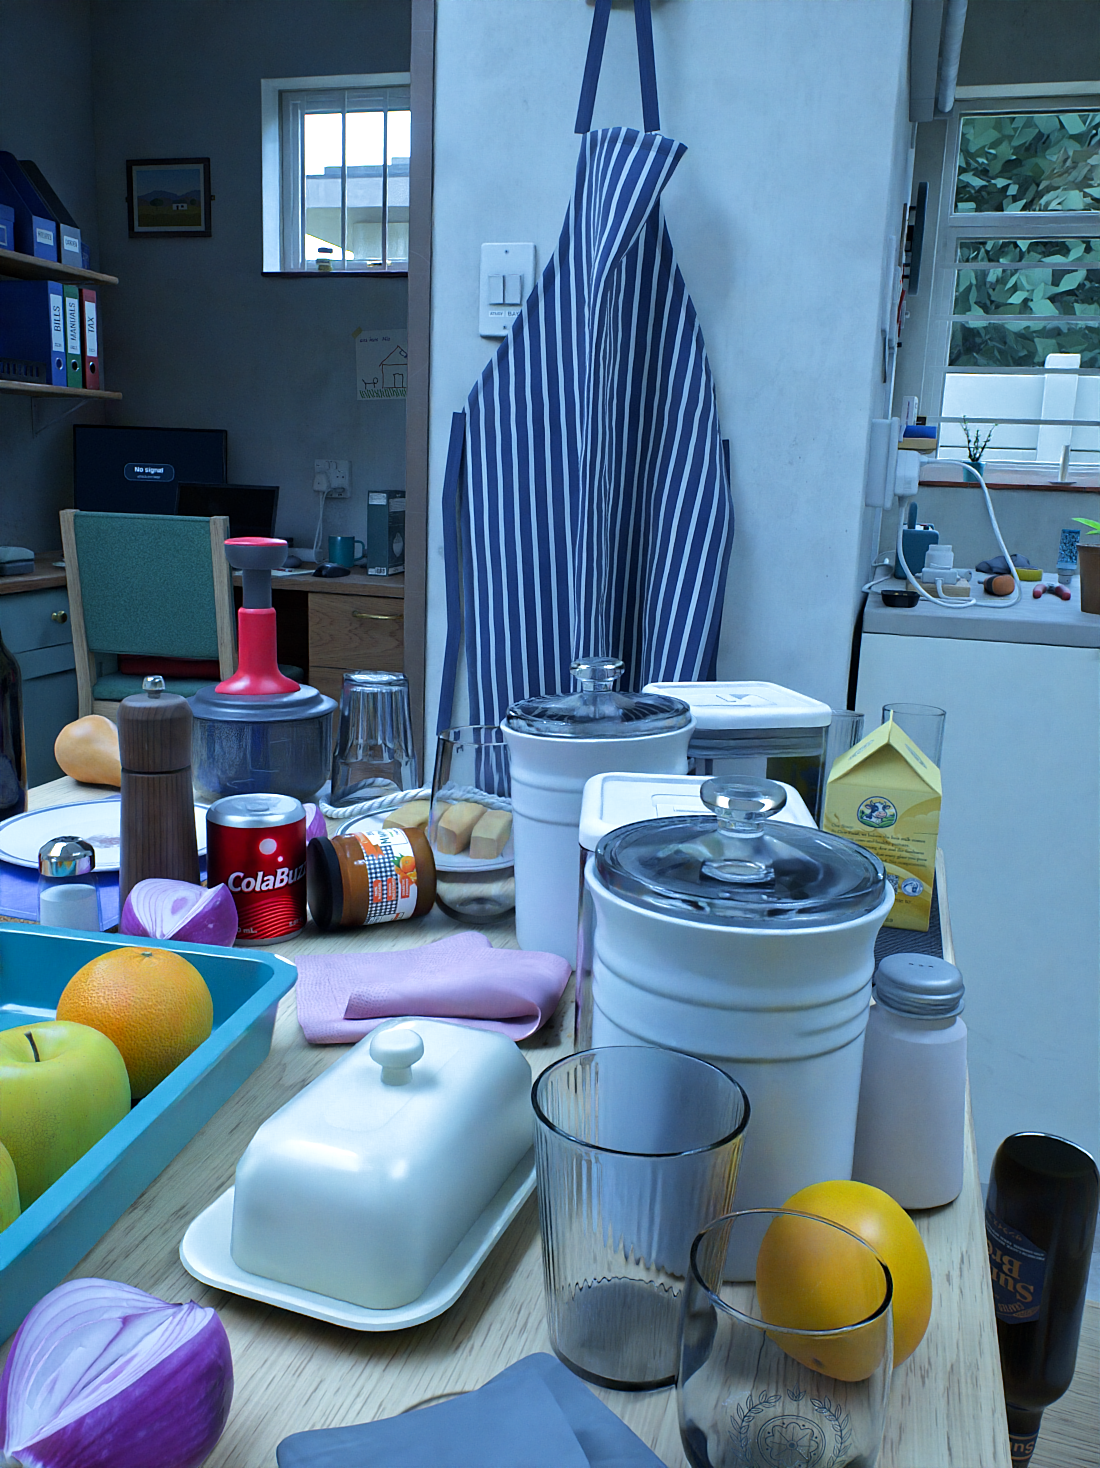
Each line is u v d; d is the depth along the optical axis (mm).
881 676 1664
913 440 1830
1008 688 1624
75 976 621
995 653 1620
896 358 3513
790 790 705
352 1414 433
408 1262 476
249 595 1154
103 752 1189
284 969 680
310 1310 461
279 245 4050
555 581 1724
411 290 1706
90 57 3974
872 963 515
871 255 1548
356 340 3926
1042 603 1821
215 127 3915
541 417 1681
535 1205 558
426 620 1802
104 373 4185
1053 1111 1716
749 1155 495
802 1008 485
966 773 1659
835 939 478
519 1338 473
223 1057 610
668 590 1627
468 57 1632
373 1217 470
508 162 1645
